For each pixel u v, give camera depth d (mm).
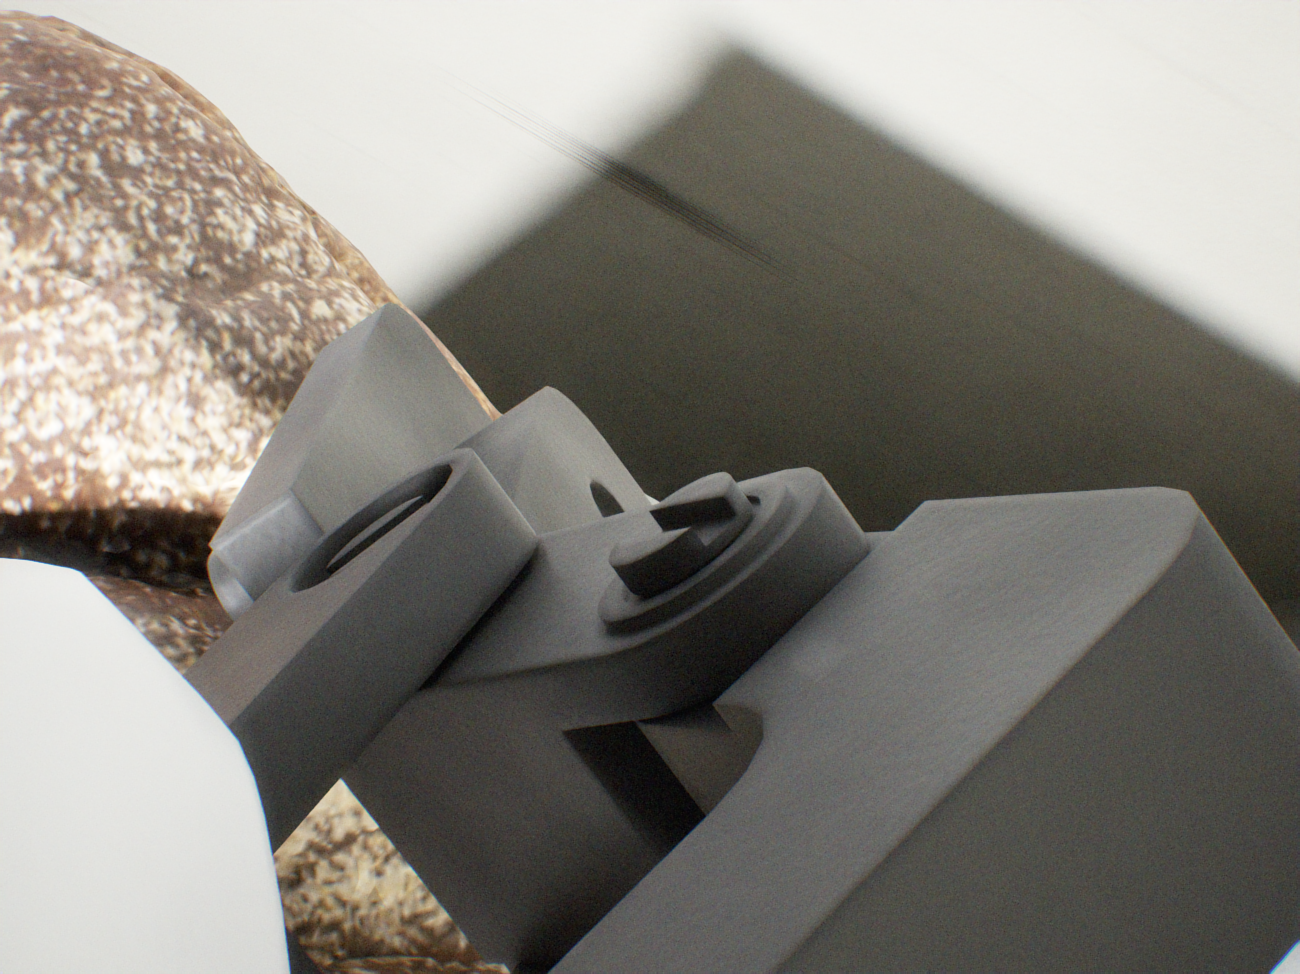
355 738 108
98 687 86
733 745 96
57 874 77
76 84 167
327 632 108
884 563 96
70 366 158
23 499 160
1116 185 751
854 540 101
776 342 993
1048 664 80
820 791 82
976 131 758
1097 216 775
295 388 164
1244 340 810
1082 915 78
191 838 84
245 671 110
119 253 161
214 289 164
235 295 165
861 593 95
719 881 81
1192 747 80
